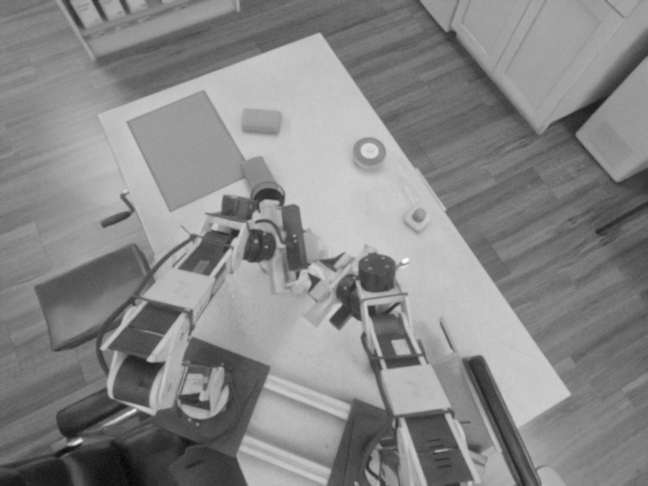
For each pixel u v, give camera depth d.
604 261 1.871
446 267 1.058
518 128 2.128
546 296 1.804
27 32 2.280
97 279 0.981
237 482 1.015
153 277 1.012
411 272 1.051
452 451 0.467
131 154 1.156
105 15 2.124
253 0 2.413
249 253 0.785
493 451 1.575
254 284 1.029
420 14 2.406
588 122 1.994
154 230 1.075
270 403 0.929
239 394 0.886
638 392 1.668
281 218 0.857
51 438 1.553
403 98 2.179
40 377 1.631
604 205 1.976
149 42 2.276
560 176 2.029
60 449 0.990
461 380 0.958
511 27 1.892
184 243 0.660
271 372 0.953
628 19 1.474
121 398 0.512
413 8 2.422
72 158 1.996
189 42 2.283
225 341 0.976
